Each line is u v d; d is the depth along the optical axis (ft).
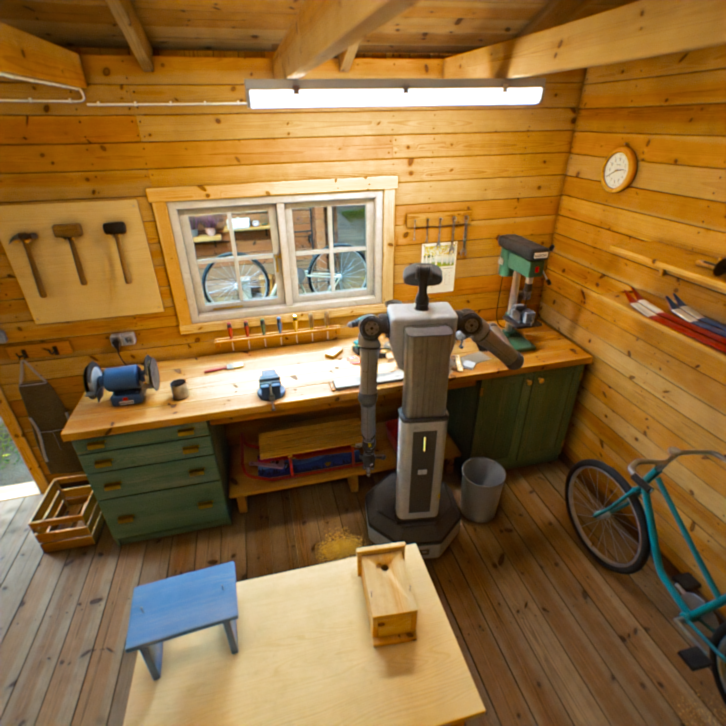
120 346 8.582
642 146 7.251
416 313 6.514
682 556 7.503
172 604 4.473
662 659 6.614
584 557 8.113
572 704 6.122
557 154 8.838
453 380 8.218
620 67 7.489
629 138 7.473
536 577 7.782
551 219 9.495
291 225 8.439
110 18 6.061
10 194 7.015
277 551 8.334
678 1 3.589
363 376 6.929
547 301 10.185
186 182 7.513
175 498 8.151
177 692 4.398
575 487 9.629
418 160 8.255
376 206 8.483
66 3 5.719
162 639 4.191
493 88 5.997
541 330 9.865
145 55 6.249
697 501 7.099
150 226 7.703
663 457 7.612
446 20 6.836
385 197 8.390
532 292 10.276
